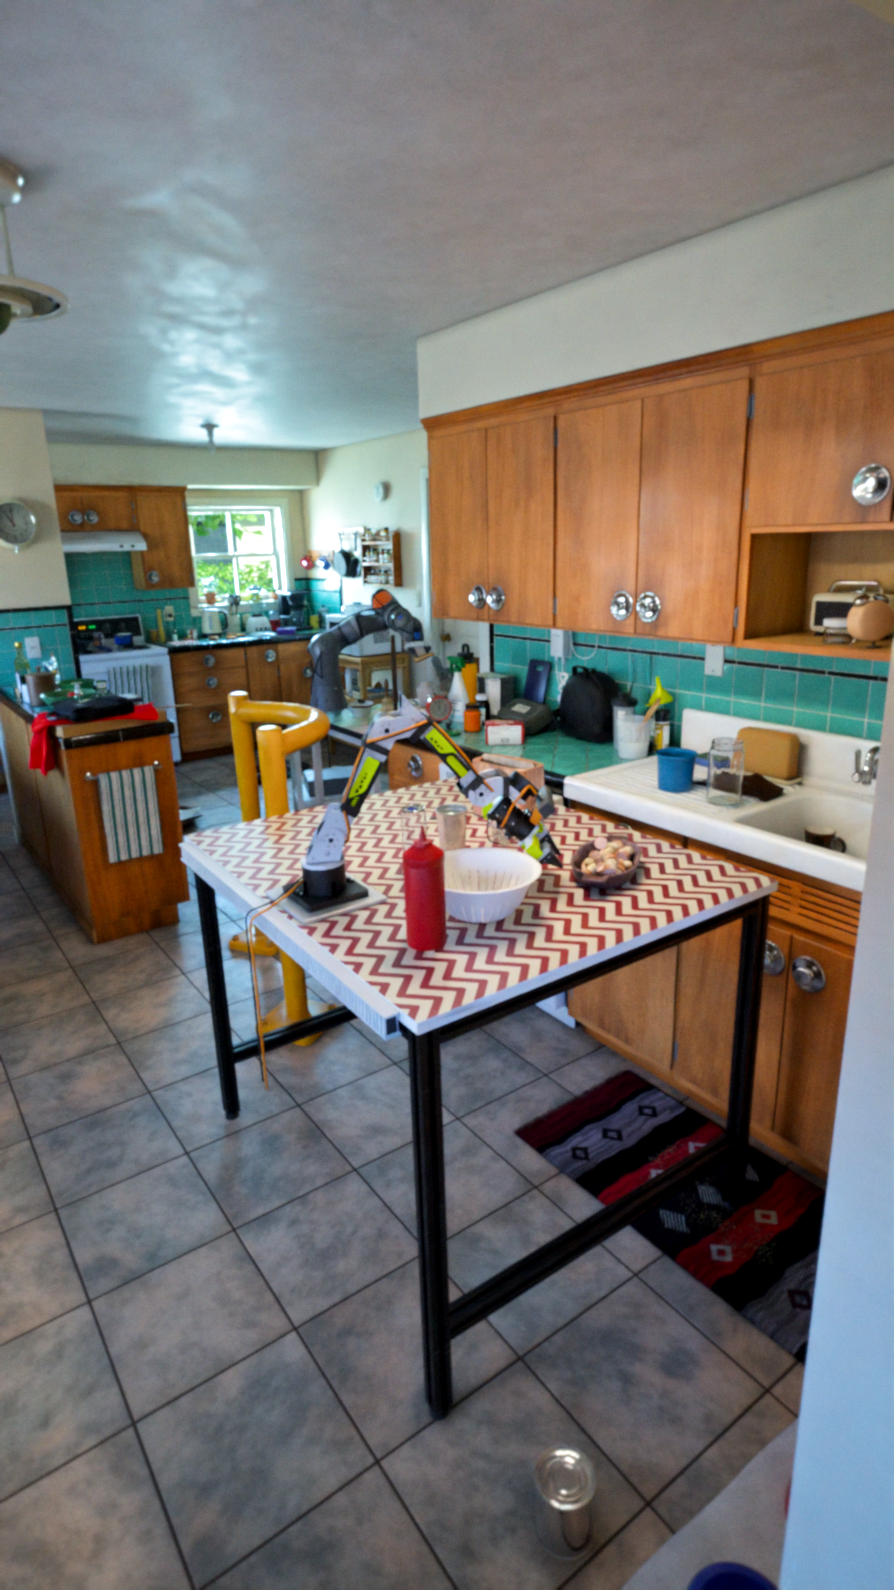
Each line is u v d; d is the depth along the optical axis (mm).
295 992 2934
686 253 2211
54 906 4073
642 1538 1441
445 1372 1619
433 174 1764
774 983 2128
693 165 1760
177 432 5619
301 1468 1566
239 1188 2252
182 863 3809
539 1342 1798
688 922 1725
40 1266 2026
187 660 6479
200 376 3789
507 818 1834
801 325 2002
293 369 3699
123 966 3468
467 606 3270
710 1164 2013
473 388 2990
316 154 1657
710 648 2748
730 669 2708
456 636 6048
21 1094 2670
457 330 3001
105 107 1456
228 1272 1993
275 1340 1821
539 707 3187
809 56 1366
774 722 2615
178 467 6405
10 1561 1436
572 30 1275
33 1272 2009
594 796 2503
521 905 1795
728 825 2136
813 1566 766
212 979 2381
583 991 2745
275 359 3487
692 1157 2001
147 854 3639
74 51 1290
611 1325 1830
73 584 6453
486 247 2218
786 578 2384
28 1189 2272
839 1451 717
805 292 1979
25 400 4255
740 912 1843
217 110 1478
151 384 3939
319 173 1743
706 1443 1587
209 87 1403
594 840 2043
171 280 2412
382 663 6264
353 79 1392
